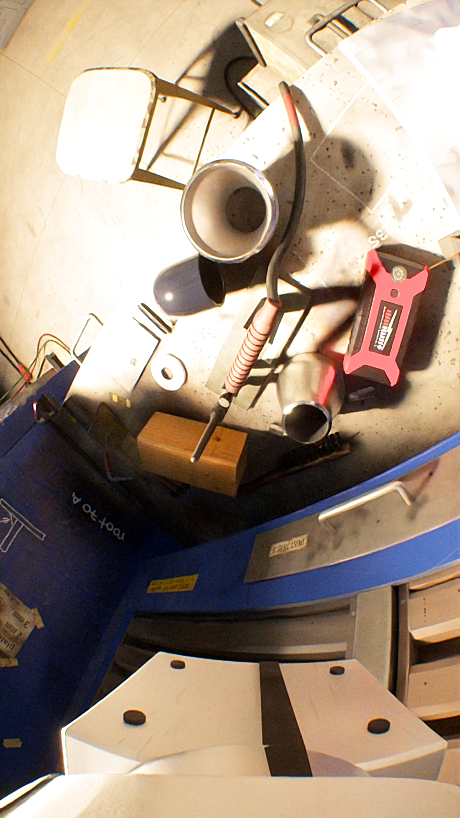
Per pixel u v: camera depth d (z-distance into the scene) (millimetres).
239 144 325
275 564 398
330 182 322
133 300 504
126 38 754
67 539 675
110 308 1620
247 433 581
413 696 153
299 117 284
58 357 1973
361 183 310
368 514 336
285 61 429
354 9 260
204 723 53
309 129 290
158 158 1105
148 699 62
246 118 927
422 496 287
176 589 540
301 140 284
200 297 354
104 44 775
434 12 112
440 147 233
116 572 724
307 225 363
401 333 356
